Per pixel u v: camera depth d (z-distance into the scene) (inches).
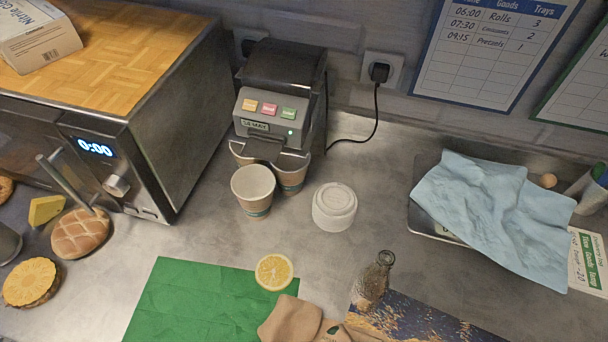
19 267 24.84
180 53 24.16
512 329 23.45
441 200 28.02
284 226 28.33
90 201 25.62
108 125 19.67
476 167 29.53
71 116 20.11
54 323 23.24
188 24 26.71
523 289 25.23
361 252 26.97
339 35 27.64
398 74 28.27
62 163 24.78
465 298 24.78
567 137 28.76
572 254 26.90
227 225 28.31
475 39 23.89
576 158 29.95
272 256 26.36
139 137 21.08
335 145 34.16
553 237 27.18
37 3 23.45
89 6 28.45
